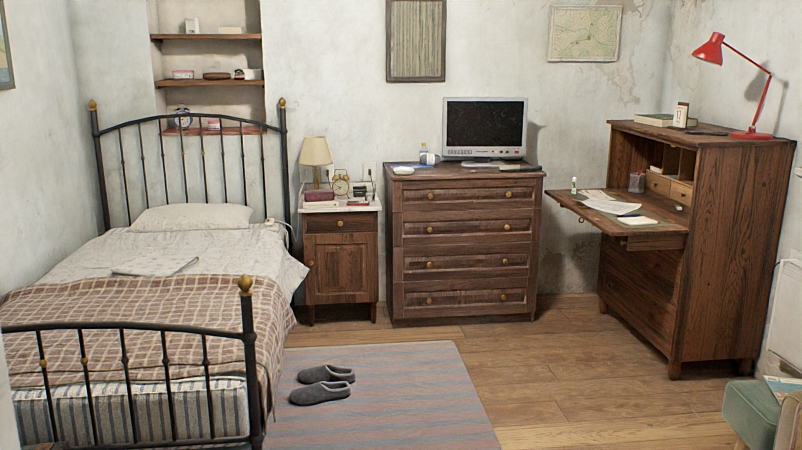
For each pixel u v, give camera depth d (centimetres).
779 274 273.8
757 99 298.2
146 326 175.9
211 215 332.6
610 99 381.2
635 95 382.2
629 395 290.2
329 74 358.9
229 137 362.1
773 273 291.1
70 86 334.9
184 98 377.6
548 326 362.7
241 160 366.3
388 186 358.7
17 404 183.1
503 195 343.7
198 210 337.5
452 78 367.3
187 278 261.3
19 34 279.4
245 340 179.0
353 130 368.8
